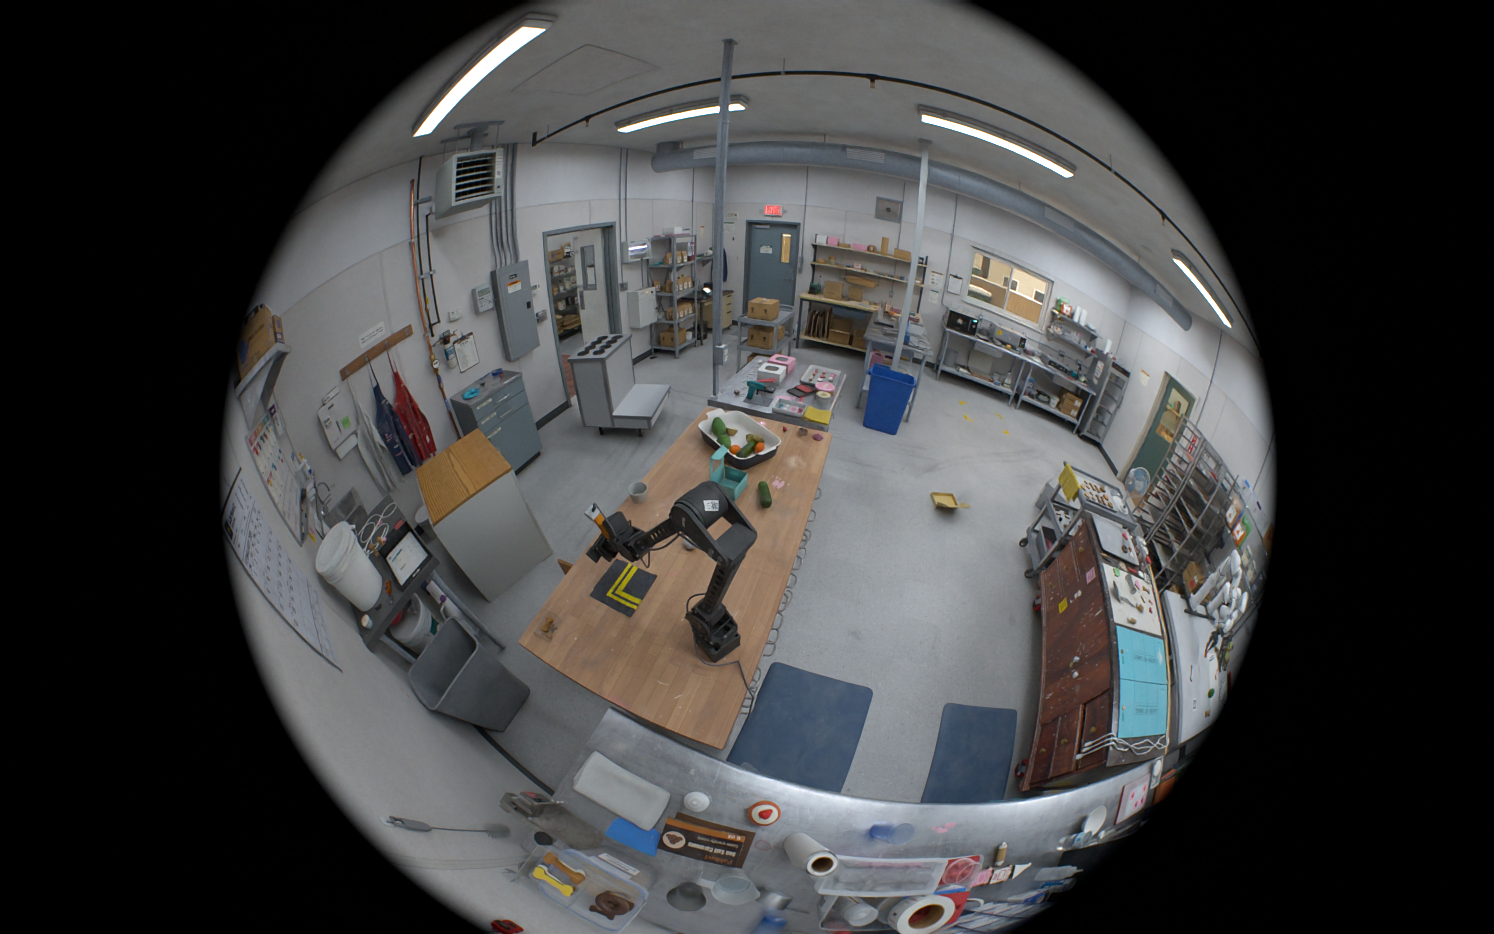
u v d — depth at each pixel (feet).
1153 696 1.424
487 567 5.709
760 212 15.573
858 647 5.946
